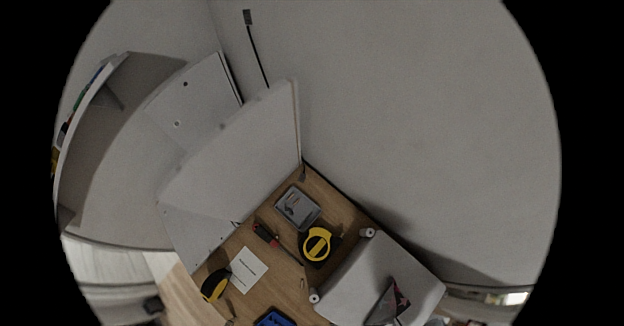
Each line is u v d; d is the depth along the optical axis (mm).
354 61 166
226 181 263
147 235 492
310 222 457
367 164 315
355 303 289
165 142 416
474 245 164
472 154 113
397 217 364
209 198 247
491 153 86
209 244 402
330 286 325
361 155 309
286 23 175
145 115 287
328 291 310
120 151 244
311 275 392
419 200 253
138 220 412
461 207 167
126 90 179
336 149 366
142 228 447
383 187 326
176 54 260
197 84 343
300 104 335
